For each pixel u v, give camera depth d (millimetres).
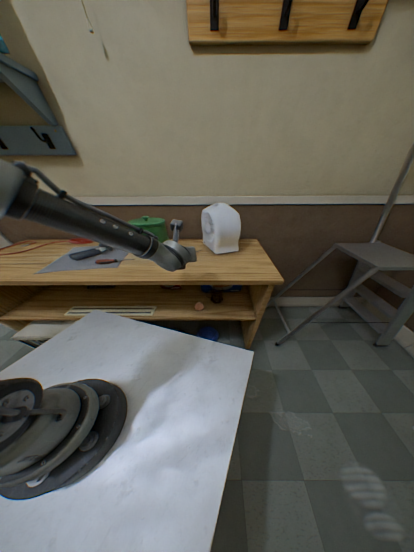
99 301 882
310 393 848
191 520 219
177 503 231
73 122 577
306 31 436
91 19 432
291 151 637
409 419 755
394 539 505
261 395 841
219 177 703
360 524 527
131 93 527
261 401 818
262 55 473
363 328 1212
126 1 414
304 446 680
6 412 157
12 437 171
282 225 868
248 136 604
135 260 685
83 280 553
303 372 939
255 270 607
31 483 221
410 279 1041
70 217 163
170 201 770
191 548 203
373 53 470
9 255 736
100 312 562
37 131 584
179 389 356
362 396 835
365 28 433
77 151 638
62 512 225
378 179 708
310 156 648
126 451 275
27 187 136
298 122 577
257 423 745
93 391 287
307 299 1342
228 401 336
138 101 540
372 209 804
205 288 907
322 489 586
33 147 617
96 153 642
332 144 621
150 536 210
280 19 422
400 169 680
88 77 503
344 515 541
